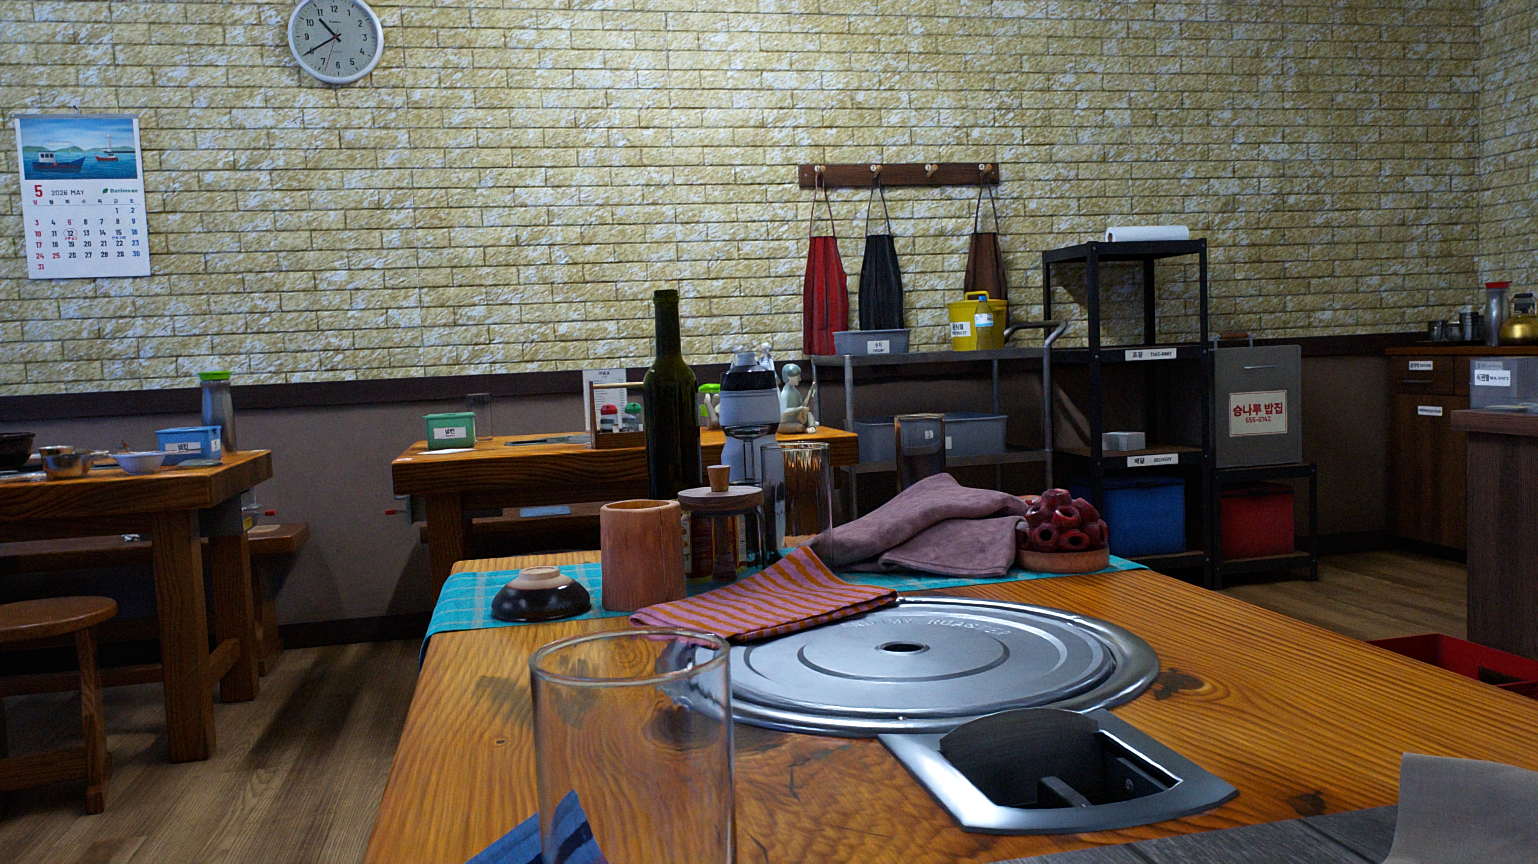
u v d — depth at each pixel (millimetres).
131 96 3730
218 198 3804
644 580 1074
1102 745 693
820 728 721
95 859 2295
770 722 738
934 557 1190
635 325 4119
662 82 4084
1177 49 4494
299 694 3387
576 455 2932
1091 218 4463
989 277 4329
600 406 3590
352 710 3209
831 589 1080
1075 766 689
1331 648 864
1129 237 4310
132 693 3473
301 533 3737
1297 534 4745
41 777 2539
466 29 3941
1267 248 4632
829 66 4208
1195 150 4538
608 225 4084
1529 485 2472
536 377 4038
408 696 3320
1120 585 1108
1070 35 4398
